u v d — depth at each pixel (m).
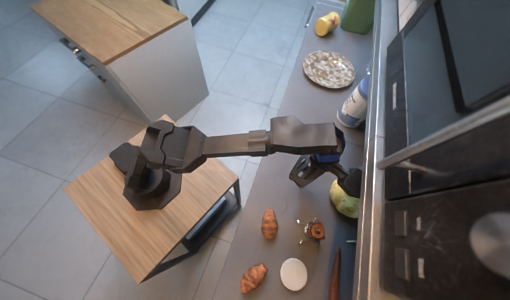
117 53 1.001
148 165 0.342
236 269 0.504
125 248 0.597
